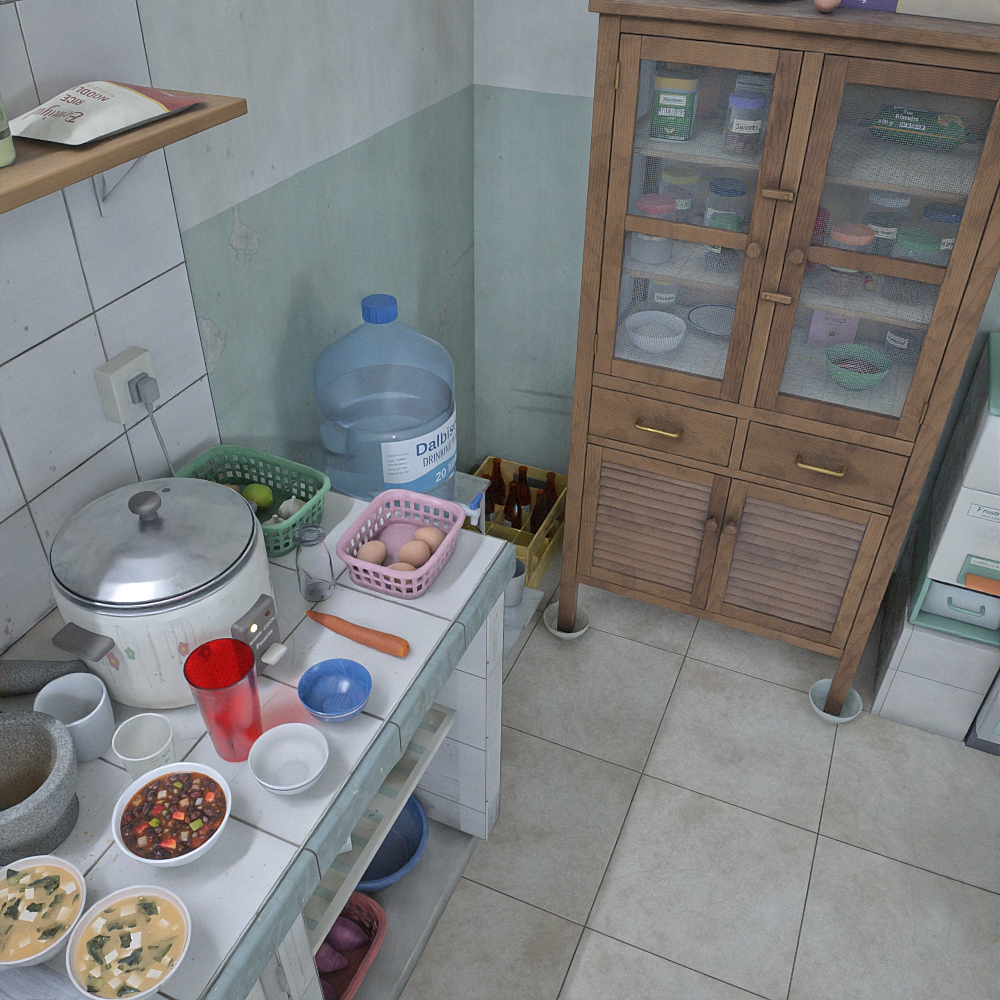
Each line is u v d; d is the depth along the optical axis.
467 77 2.168
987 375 1.863
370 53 1.760
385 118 1.874
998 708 1.996
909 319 1.640
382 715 1.188
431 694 1.262
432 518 1.470
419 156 2.049
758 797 2.043
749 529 2.026
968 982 1.706
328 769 1.119
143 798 1.027
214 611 1.112
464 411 2.693
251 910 0.972
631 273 1.829
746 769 2.103
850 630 2.078
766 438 1.878
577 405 2.022
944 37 1.354
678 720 2.217
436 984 1.704
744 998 1.686
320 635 1.302
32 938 0.887
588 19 2.019
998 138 1.414
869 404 1.867
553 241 2.356
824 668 2.355
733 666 2.359
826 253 1.624
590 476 2.117
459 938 1.777
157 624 1.079
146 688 1.140
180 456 1.529
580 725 2.203
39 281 1.171
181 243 1.402
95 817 1.059
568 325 2.477
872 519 1.882
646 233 1.740
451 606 1.352
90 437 1.326
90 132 0.995
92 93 1.046
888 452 1.788
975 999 1.680
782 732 2.189
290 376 1.792
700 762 2.118
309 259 1.750
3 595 1.245
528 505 2.724
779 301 1.695
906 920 1.808
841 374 1.869
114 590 1.069
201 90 1.365
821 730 2.195
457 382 2.588
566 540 2.256
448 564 1.427
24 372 1.186
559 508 2.608
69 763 0.992
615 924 1.803
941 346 1.631
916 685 2.127
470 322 2.566
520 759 2.122
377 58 1.788
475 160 2.317
